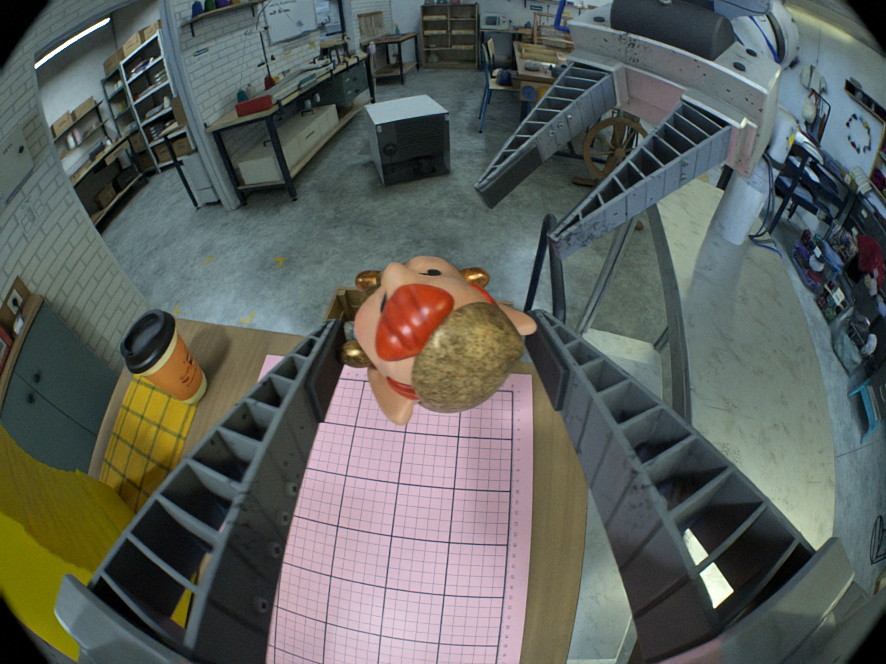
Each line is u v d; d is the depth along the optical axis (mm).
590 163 1848
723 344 385
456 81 3909
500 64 4586
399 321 70
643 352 1215
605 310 1526
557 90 126
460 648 196
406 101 2022
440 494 281
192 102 1378
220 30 1246
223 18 1195
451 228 1877
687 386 362
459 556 248
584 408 64
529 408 325
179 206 2398
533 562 243
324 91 2347
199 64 1255
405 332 70
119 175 2706
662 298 1566
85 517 139
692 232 530
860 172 958
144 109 2590
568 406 73
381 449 306
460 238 1825
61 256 756
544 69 1846
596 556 734
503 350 74
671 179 97
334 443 309
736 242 516
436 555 249
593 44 117
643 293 1585
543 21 3718
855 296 1181
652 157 94
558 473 290
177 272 1824
